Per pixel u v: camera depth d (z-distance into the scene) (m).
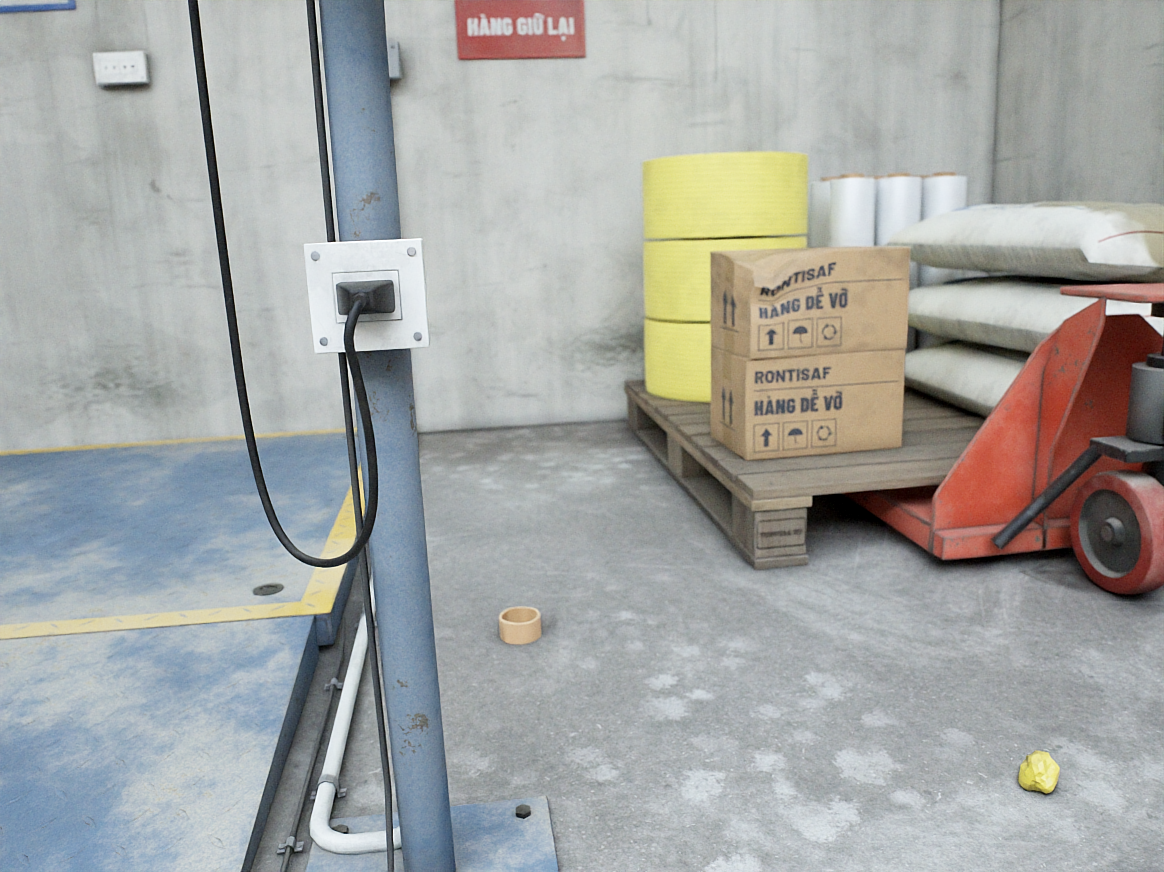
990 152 2.534
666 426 1.937
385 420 0.630
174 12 2.153
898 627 1.177
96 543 1.449
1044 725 0.929
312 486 1.750
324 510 1.588
